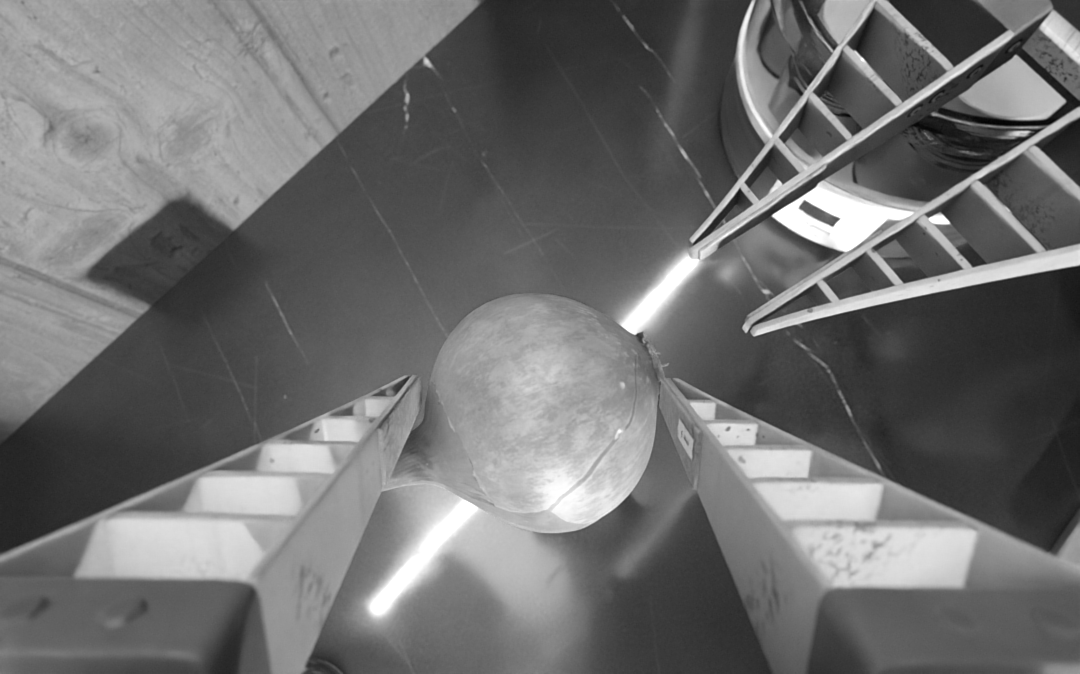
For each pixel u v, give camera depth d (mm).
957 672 62
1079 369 381
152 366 436
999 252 153
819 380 393
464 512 388
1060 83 166
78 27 296
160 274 438
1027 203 155
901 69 168
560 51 487
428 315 430
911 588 73
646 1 494
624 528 377
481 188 456
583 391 144
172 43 336
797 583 80
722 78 466
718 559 367
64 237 363
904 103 155
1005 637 65
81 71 310
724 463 113
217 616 68
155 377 434
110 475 415
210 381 429
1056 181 143
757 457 118
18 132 306
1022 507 361
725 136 433
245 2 352
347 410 141
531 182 454
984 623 67
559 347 147
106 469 417
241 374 429
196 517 89
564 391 142
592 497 151
